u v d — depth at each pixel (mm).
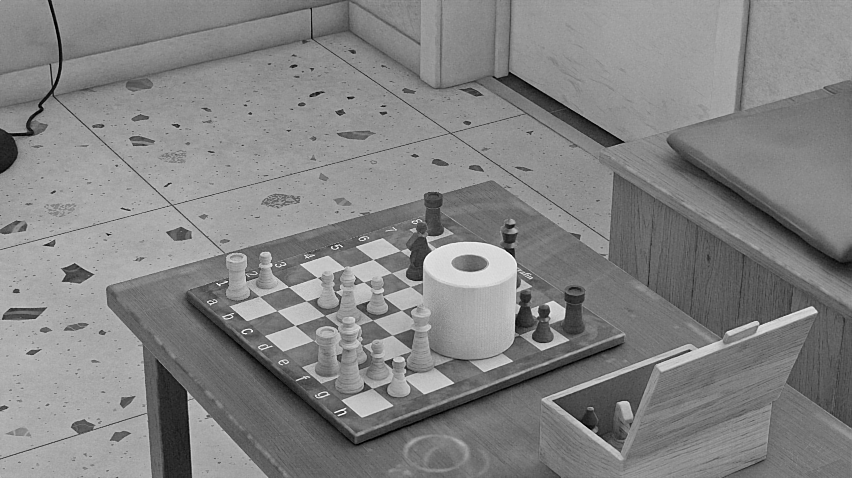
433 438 2028
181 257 3321
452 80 3968
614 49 3680
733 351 1827
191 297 2258
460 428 2045
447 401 2064
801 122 2649
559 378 2134
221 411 2077
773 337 1854
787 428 2050
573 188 3568
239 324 2198
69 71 3909
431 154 3690
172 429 2364
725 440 1947
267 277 2268
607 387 2000
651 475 1902
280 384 2118
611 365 2159
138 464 2775
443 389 2082
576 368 2152
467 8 3912
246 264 2236
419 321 2087
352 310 2200
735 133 2618
